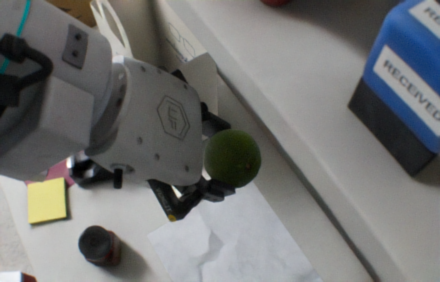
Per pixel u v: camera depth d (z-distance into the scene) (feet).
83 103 0.755
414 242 0.582
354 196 0.623
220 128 1.392
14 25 0.659
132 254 2.078
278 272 2.015
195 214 2.173
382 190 0.625
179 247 2.091
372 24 0.796
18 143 0.714
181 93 1.156
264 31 0.787
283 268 2.023
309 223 2.132
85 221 2.166
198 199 1.176
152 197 2.225
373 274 2.176
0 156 0.767
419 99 0.508
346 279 1.981
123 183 2.267
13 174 0.858
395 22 0.477
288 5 0.822
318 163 0.661
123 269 2.040
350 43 0.771
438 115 0.490
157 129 1.018
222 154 1.275
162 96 1.074
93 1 1.886
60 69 0.741
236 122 2.433
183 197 1.167
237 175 1.272
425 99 0.497
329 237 2.091
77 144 0.729
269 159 2.314
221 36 0.783
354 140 0.669
